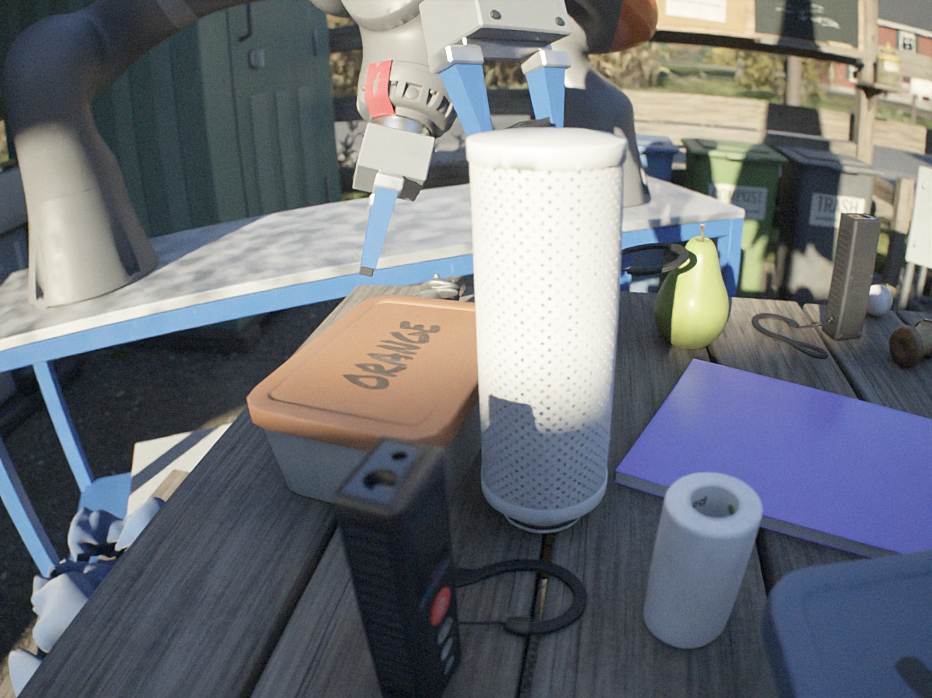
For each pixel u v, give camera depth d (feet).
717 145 7.501
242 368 7.139
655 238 3.452
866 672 0.524
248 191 7.118
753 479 1.184
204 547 1.116
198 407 6.371
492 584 1.036
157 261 3.095
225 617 0.961
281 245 3.214
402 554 0.649
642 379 1.635
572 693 0.824
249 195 7.151
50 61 2.177
